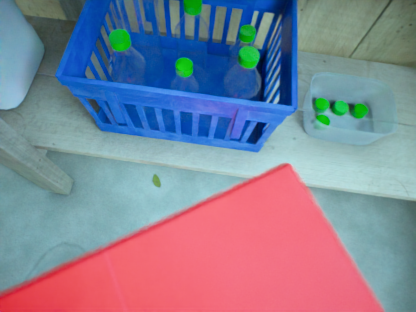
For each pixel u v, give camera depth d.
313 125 0.694
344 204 0.861
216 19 0.829
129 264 0.096
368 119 0.712
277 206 0.106
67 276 0.094
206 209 0.104
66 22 0.781
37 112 0.672
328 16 0.771
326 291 0.096
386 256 0.809
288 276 0.097
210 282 0.095
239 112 0.490
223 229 0.102
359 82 0.751
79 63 0.518
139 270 0.096
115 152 0.643
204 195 0.852
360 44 0.843
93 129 0.662
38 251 0.771
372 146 0.680
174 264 0.097
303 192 0.109
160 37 0.725
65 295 0.092
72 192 0.836
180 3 0.632
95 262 0.096
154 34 0.720
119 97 0.504
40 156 0.655
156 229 0.101
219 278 0.096
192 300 0.093
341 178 0.645
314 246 0.101
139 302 0.092
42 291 0.092
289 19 0.554
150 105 0.516
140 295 0.093
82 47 0.521
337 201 0.864
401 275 0.791
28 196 0.825
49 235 0.788
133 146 0.651
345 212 0.852
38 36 0.710
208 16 0.823
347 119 0.705
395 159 0.670
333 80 0.749
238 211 0.105
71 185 0.837
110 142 0.652
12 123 0.658
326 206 0.856
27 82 0.677
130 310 0.091
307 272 0.098
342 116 0.708
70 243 0.783
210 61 0.747
